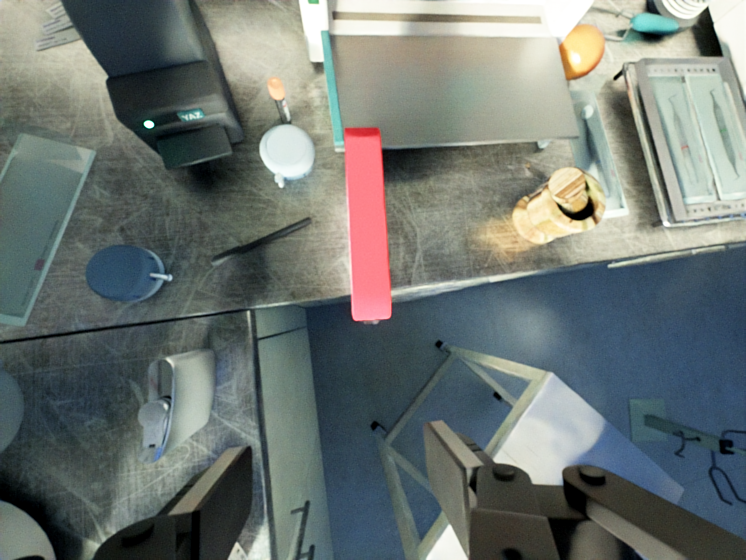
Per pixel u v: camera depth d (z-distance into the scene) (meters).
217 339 0.374
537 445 0.580
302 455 0.750
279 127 0.387
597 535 0.059
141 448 0.267
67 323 0.352
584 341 1.435
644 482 0.601
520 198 0.467
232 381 0.370
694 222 0.478
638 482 0.600
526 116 0.421
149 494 0.340
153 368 0.277
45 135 0.378
